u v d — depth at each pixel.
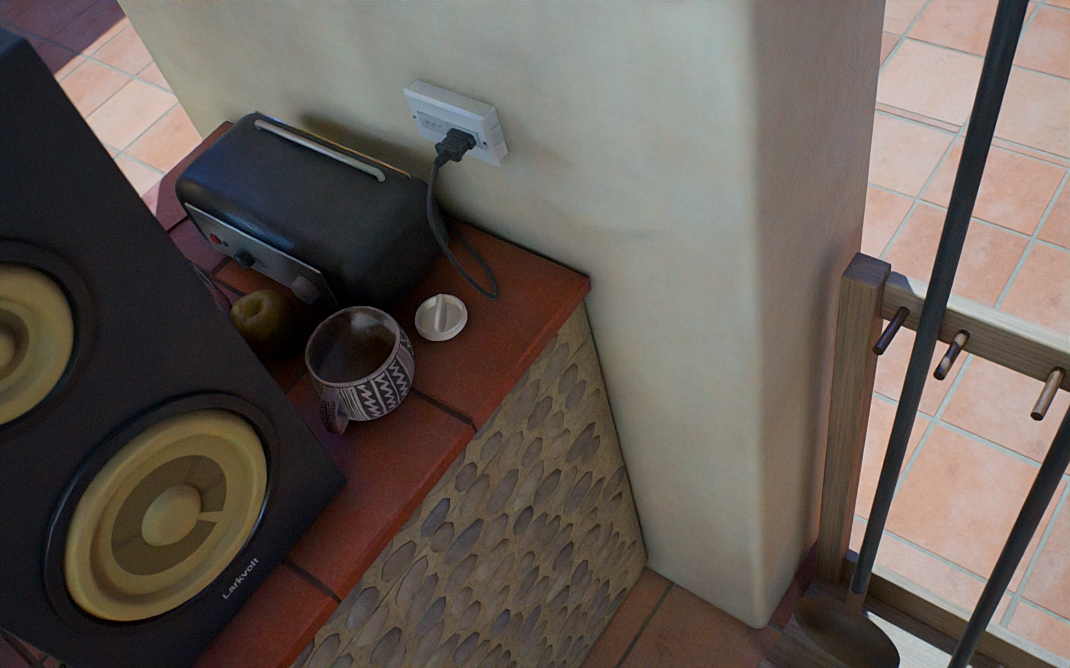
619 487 1.605
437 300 1.165
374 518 1.044
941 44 2.689
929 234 2.315
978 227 2.300
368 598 1.089
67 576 0.790
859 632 1.663
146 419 0.793
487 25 0.944
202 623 0.961
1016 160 2.397
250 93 1.394
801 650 1.794
